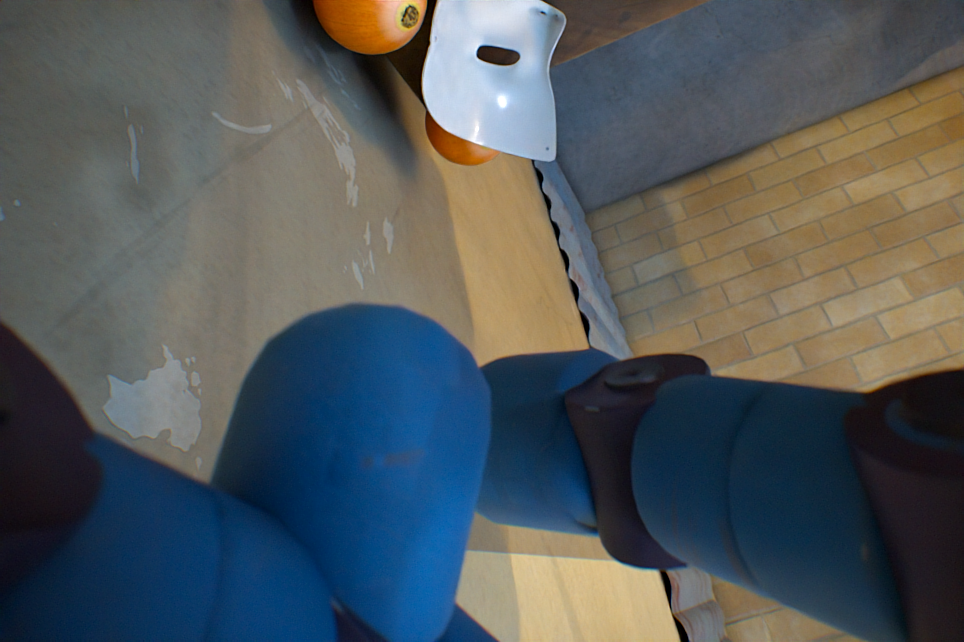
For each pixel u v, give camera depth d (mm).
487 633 54
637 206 2340
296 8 489
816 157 2220
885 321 1890
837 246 2044
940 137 2120
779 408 52
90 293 216
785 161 2249
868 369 1840
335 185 434
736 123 2171
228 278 289
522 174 1301
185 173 288
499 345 665
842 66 2063
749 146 2305
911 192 2058
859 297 1946
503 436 73
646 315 2123
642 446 60
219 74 348
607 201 2366
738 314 2032
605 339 1534
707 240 2190
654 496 58
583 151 2084
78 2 265
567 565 599
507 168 1150
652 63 1831
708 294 2094
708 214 2237
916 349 1828
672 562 62
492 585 428
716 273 2122
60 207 218
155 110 285
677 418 59
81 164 234
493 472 74
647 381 67
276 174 365
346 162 467
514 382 77
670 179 2351
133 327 228
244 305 292
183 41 327
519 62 538
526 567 499
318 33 513
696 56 1853
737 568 52
